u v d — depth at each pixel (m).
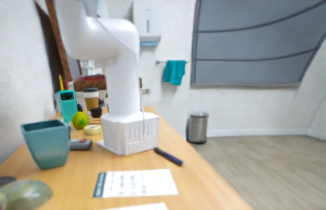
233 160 2.504
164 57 2.443
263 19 2.559
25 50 0.770
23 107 0.738
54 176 0.463
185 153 0.549
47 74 1.040
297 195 1.831
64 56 1.037
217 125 3.213
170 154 0.517
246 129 3.264
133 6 2.074
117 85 0.514
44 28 1.028
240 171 2.255
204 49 2.639
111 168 0.488
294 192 1.875
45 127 0.508
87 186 0.420
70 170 0.486
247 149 2.801
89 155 0.562
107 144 0.587
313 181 2.037
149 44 2.359
